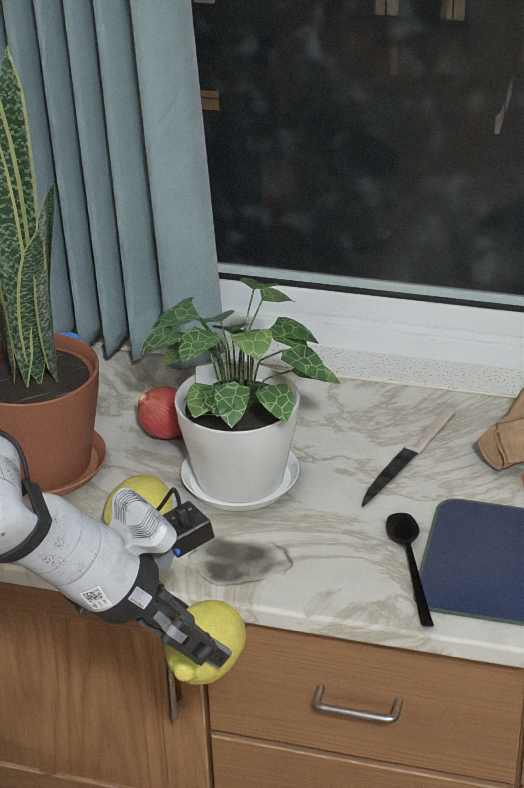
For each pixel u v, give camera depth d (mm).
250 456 1787
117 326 2091
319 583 1726
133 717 1904
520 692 1695
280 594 1712
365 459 1927
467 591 1702
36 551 1251
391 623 1666
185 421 1788
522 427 1897
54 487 1879
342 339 2139
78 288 2045
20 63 1855
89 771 1989
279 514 1835
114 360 2143
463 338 2094
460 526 1801
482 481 1881
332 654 1740
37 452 1829
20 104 1720
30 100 1895
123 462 1934
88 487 1891
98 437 1954
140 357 2087
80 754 1974
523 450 1886
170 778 1941
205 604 1450
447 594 1699
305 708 1803
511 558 1749
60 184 1941
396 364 2108
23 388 1836
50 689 1916
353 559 1760
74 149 1946
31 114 1905
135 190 1949
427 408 2021
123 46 1833
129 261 1991
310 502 1854
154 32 1773
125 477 1907
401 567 1746
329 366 2108
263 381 1806
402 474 1898
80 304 2061
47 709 1940
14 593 1823
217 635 1424
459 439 1958
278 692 1800
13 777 2029
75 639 1850
